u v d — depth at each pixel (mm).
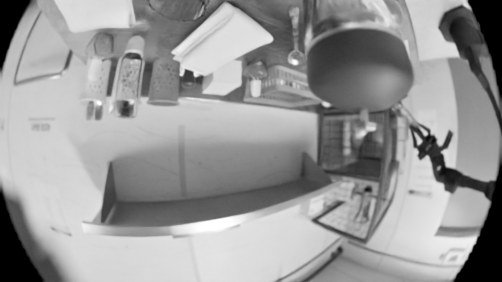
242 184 758
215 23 250
